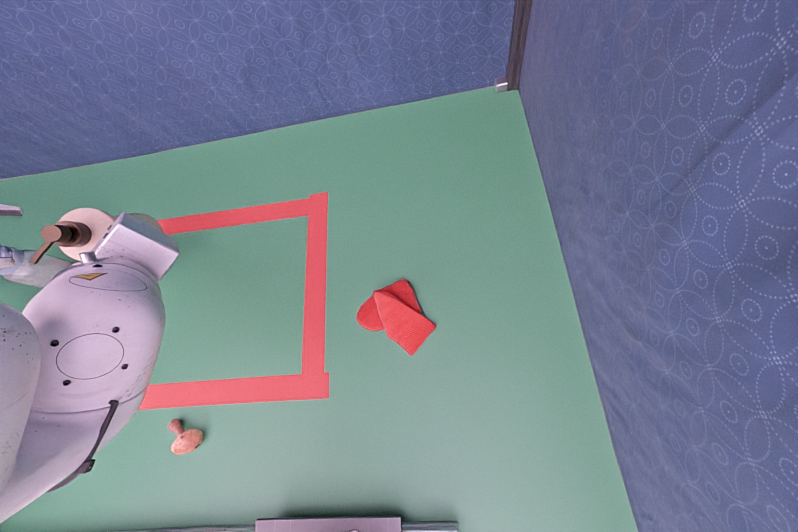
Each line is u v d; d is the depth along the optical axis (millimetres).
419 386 477
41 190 777
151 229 364
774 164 173
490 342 480
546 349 463
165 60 563
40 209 754
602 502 394
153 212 691
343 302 543
